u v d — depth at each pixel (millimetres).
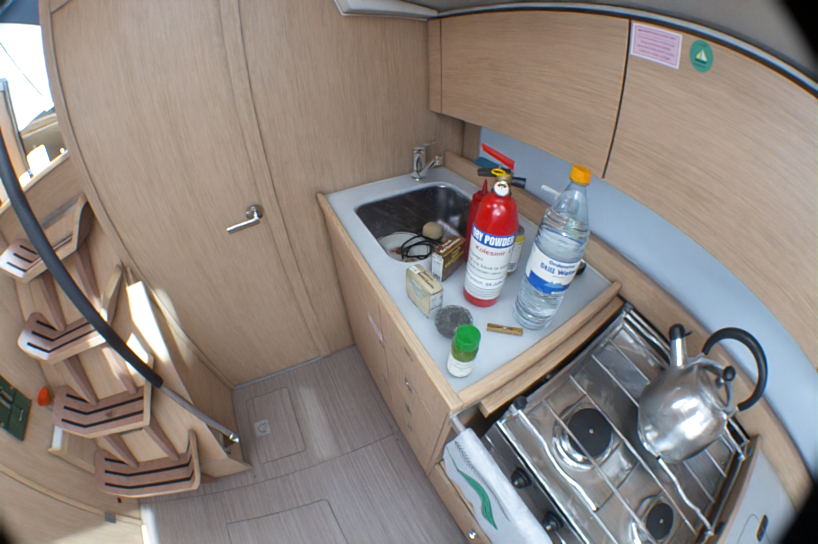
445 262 586
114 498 578
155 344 755
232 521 792
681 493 193
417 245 997
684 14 146
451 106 817
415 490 962
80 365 605
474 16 547
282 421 1212
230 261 941
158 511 722
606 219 633
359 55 718
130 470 652
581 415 383
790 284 123
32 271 435
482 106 697
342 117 829
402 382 729
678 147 283
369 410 1265
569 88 439
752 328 262
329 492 957
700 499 185
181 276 866
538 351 450
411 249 973
